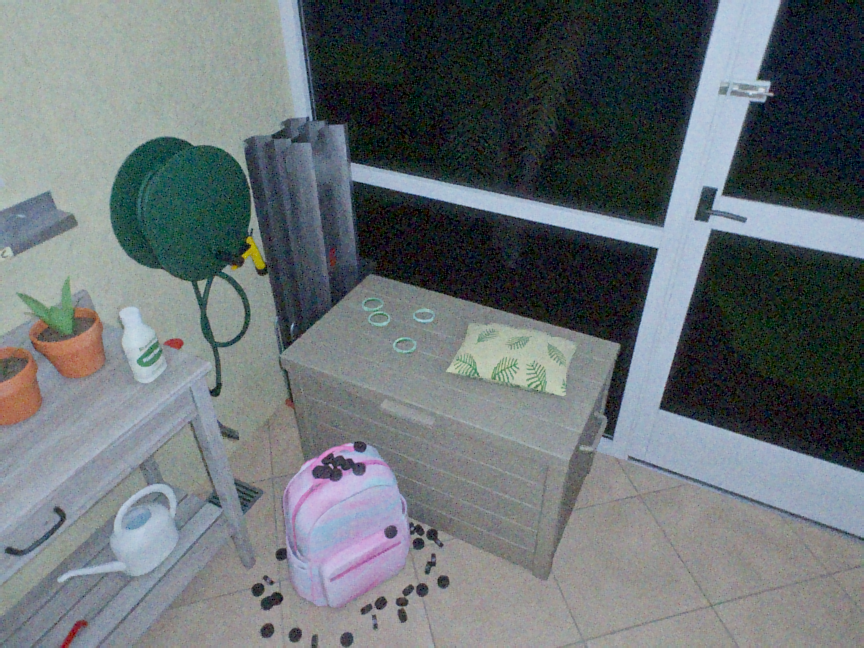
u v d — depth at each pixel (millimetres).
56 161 1427
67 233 1496
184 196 1558
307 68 2010
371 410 1837
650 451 2213
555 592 1869
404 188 2056
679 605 1839
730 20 1407
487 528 1892
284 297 2237
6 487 1189
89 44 1424
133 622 1579
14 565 1183
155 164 1590
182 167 1529
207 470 2199
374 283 2177
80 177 1487
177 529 1762
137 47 1529
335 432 1987
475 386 1757
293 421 2426
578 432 1619
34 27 1315
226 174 1664
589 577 1907
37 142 1380
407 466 1908
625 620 1803
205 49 1707
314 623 1797
